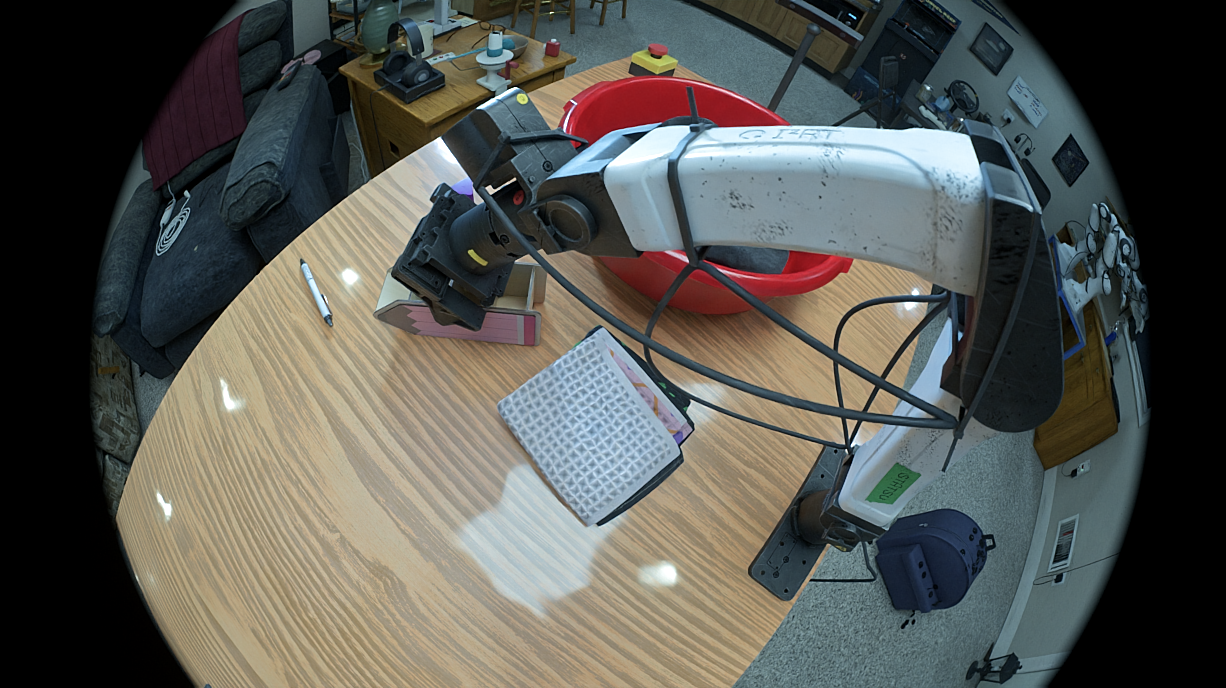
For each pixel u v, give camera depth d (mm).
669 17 2546
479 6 1941
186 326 710
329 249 478
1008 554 1337
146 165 446
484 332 451
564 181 223
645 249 234
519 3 1877
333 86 1238
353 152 1466
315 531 353
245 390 384
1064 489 1322
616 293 530
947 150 114
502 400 414
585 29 2196
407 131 946
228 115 653
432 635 343
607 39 2165
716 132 189
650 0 2695
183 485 304
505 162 254
